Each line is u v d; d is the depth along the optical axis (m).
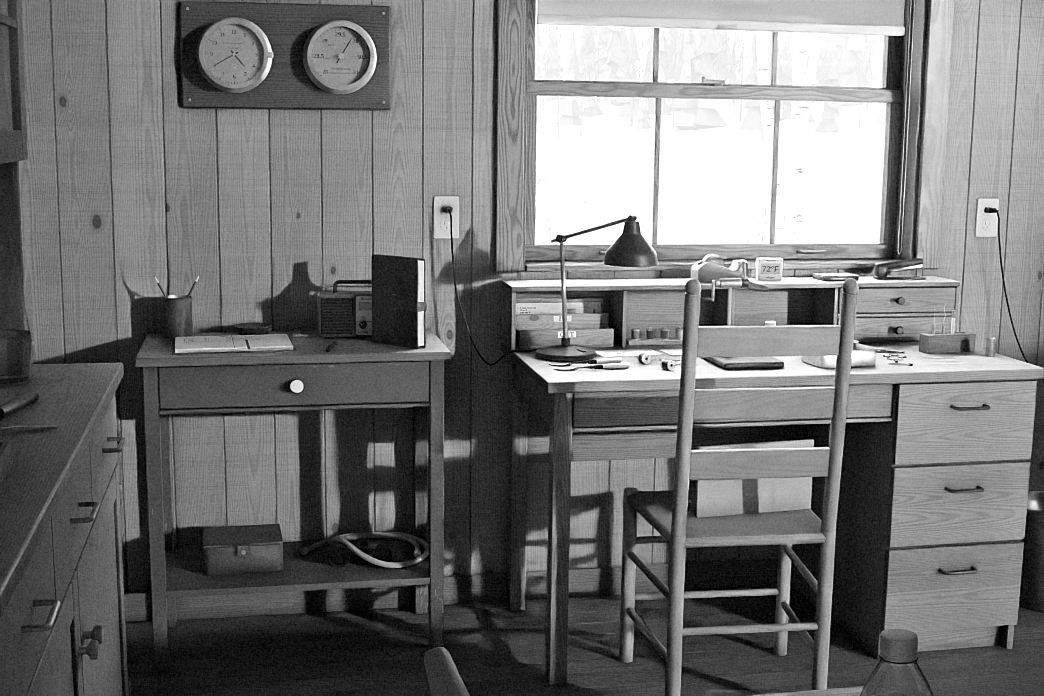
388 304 3.322
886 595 3.370
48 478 1.819
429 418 3.300
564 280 3.405
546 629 3.260
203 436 3.573
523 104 3.581
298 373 3.204
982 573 3.416
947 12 3.780
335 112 3.502
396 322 3.315
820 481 3.748
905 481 3.326
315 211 3.534
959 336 3.570
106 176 3.412
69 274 3.434
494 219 3.635
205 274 3.503
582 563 3.853
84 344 3.471
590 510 3.831
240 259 3.515
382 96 3.499
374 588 3.730
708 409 2.893
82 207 3.413
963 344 3.578
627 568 3.344
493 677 3.286
